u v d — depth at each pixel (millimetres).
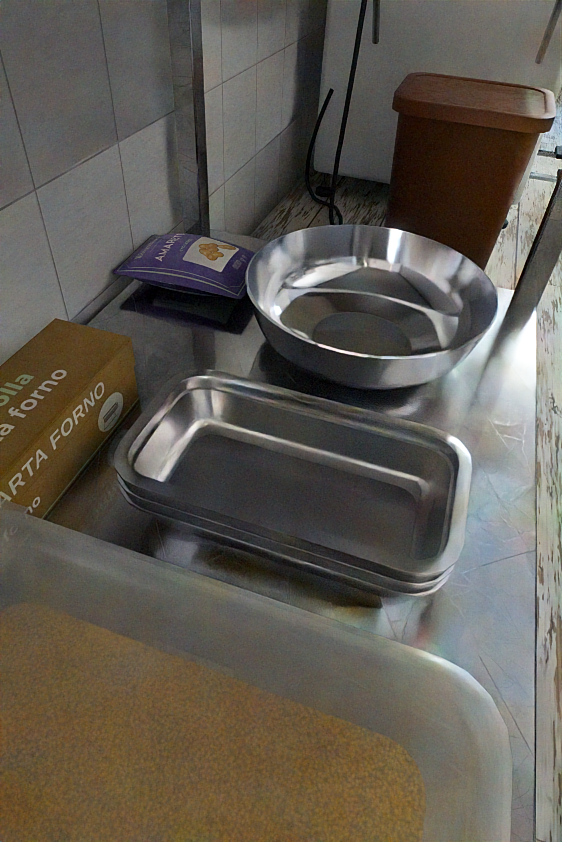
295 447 608
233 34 1098
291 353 692
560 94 2791
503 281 1380
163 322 842
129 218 915
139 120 869
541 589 764
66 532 565
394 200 1214
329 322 858
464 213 1179
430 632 505
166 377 749
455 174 1131
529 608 526
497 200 1138
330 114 1542
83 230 807
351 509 556
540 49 1275
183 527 548
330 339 826
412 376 669
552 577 778
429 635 503
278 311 841
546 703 655
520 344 841
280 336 683
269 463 595
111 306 867
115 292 933
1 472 491
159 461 574
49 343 629
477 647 497
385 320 868
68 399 563
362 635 500
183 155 959
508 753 435
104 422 643
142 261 871
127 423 682
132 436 531
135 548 555
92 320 837
